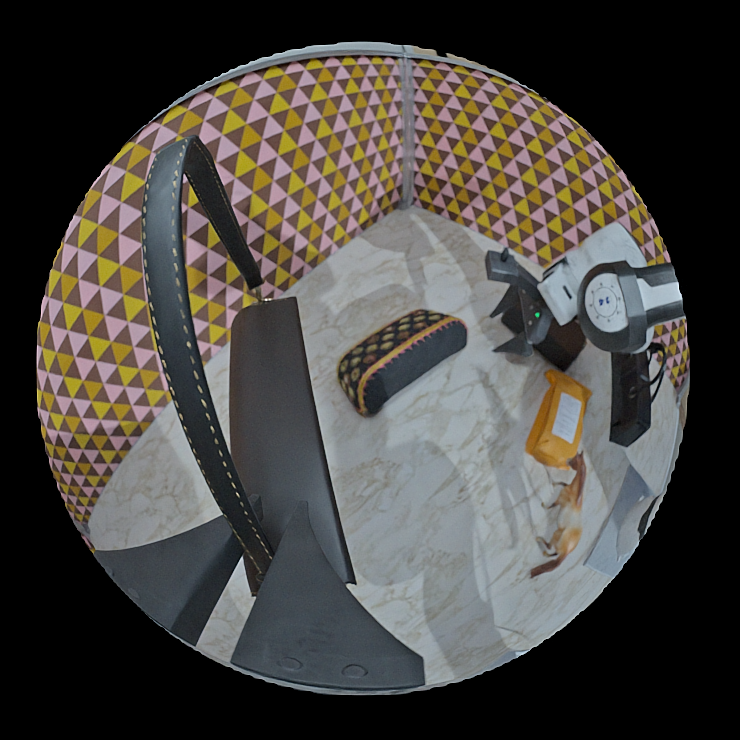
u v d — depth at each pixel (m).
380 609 0.425
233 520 0.079
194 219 0.462
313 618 0.051
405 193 0.928
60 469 0.351
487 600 0.410
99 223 0.286
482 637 0.361
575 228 0.614
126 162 0.247
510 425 0.581
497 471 0.538
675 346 0.483
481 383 0.632
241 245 0.152
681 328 0.410
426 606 0.421
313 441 0.164
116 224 0.324
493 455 0.554
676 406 0.515
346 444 0.589
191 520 0.518
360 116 0.576
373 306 0.751
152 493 0.544
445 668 0.322
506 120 0.497
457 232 0.888
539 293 0.401
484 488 0.525
